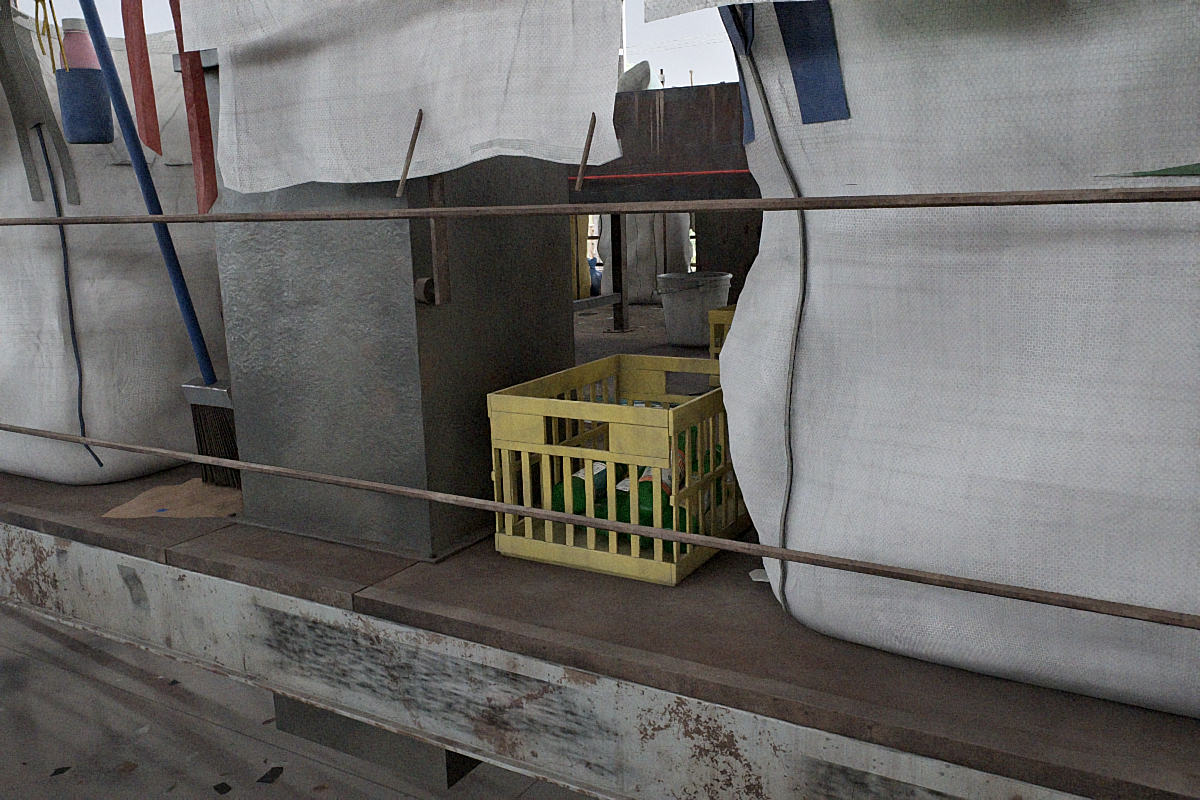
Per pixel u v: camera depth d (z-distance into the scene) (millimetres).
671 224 5397
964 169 1110
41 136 2043
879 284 1211
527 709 1425
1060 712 1155
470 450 1788
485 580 1608
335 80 1506
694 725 1282
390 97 1475
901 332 1221
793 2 1188
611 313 5069
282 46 1571
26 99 2004
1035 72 1052
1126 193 940
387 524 1762
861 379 1271
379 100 1481
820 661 1297
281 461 1876
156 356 2229
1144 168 1035
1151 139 1021
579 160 1331
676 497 1525
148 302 2189
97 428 2179
